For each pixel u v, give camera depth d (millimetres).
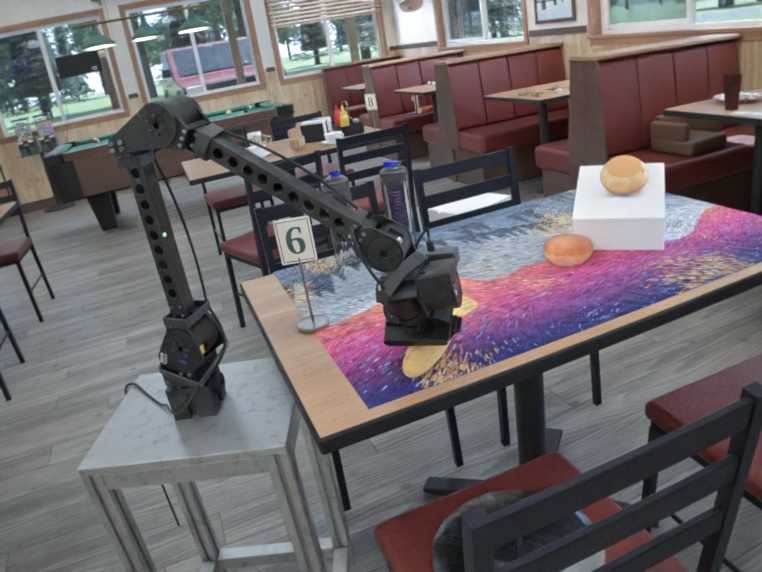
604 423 1953
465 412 2134
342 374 1036
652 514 668
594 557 918
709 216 1467
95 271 4432
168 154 5271
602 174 1387
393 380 991
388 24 8294
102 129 7334
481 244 1525
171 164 5306
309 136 3580
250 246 2780
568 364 2316
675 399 1268
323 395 983
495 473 1819
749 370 1316
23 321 3672
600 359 2312
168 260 1008
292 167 2616
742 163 3248
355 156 2993
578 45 4985
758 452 1076
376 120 6610
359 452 2014
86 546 1757
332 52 8196
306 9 7762
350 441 893
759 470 1034
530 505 570
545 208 1722
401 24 8072
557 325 1078
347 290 1378
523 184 4847
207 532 1441
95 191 5129
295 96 8122
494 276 1325
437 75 4975
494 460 1874
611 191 1376
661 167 1416
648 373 2172
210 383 1102
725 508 741
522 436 1540
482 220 1705
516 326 1098
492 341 1061
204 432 1064
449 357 1033
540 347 1019
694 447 643
